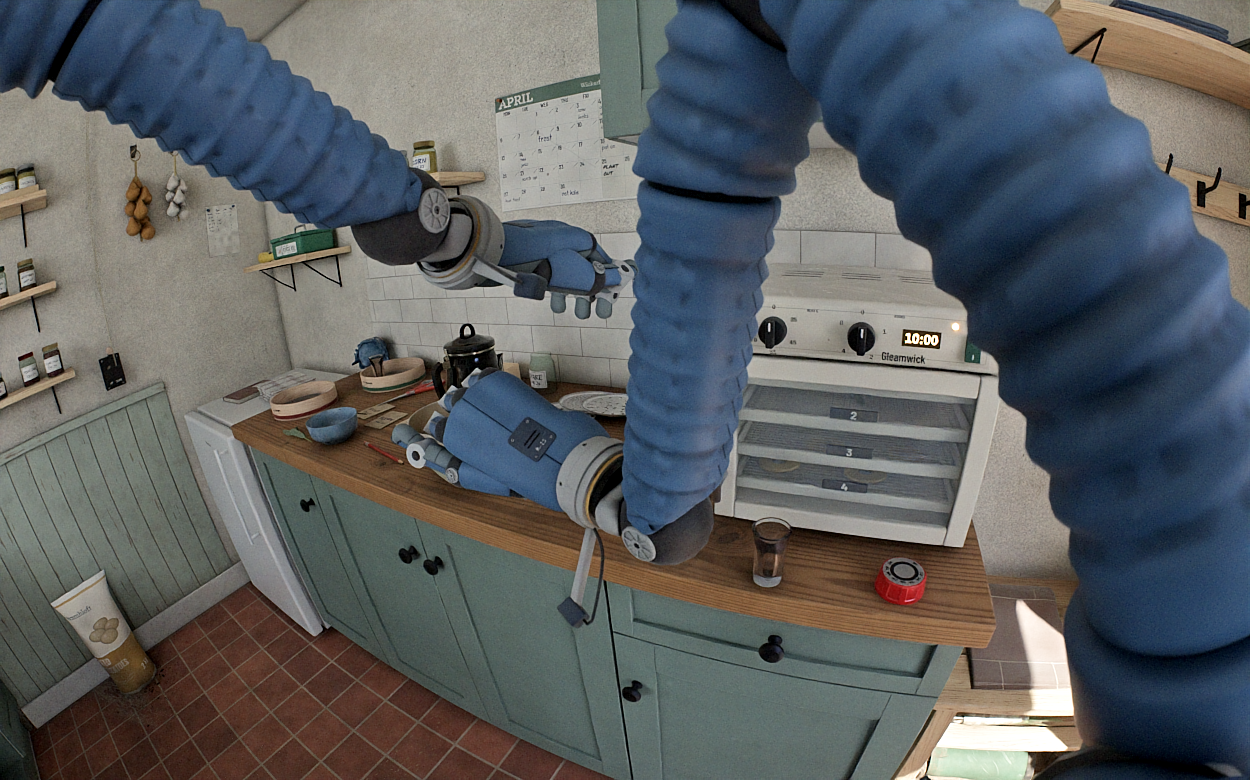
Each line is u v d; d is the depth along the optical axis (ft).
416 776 3.304
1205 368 0.245
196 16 0.450
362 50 4.008
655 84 2.218
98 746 2.299
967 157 0.372
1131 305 0.291
